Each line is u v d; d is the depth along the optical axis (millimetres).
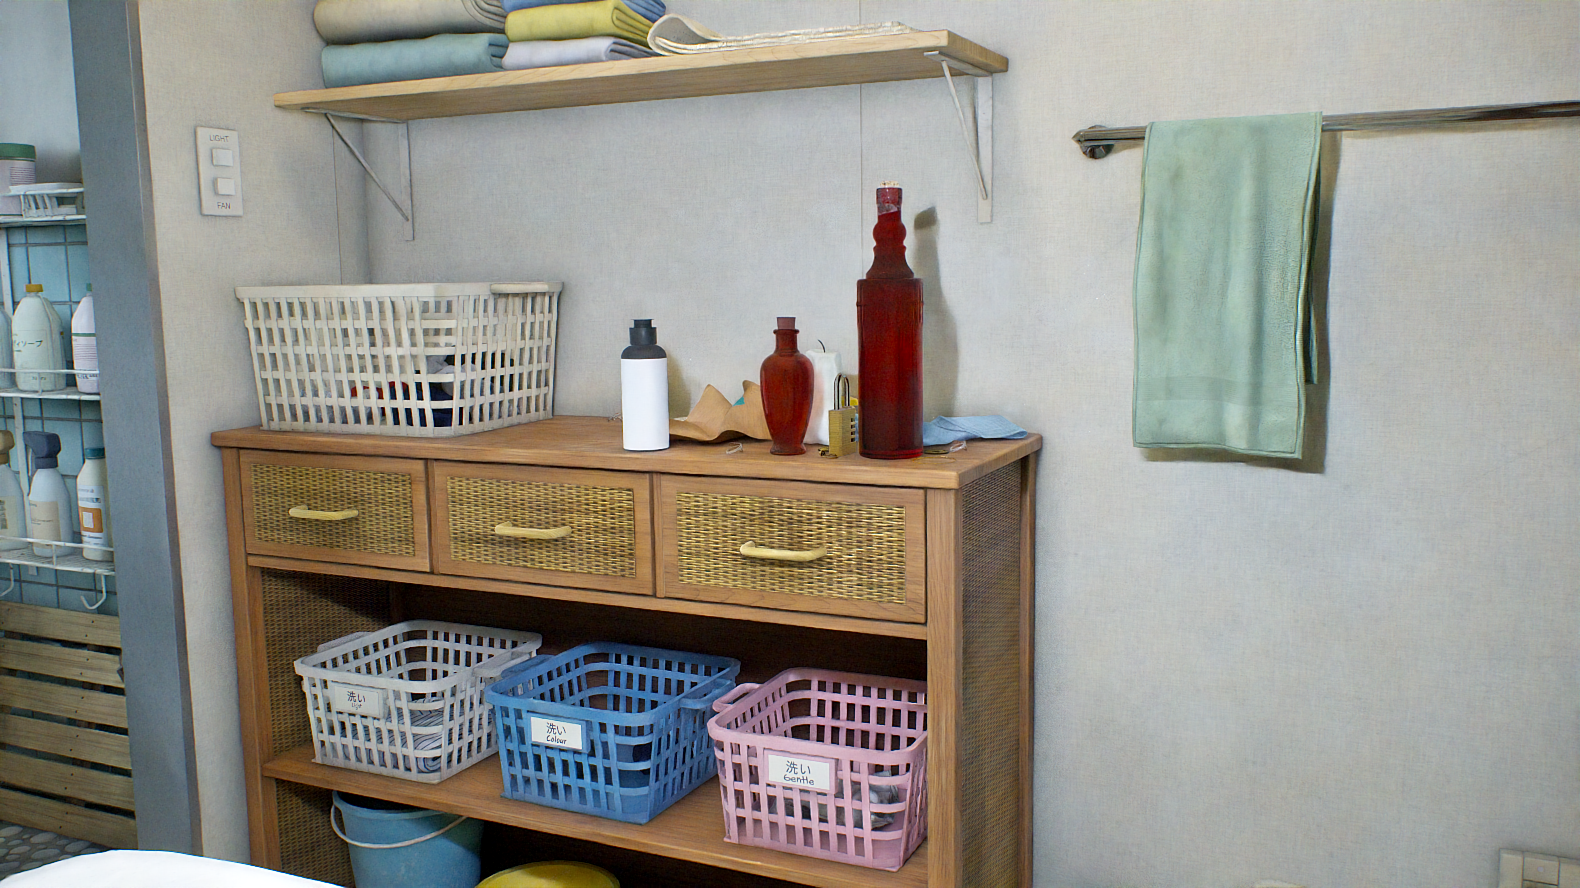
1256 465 1603
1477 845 1550
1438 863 1570
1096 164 1640
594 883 2008
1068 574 1720
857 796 1667
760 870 1589
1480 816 1544
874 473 1444
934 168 1730
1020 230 1691
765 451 1579
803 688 1894
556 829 1714
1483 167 1462
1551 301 1450
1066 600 1725
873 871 1562
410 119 2076
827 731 1843
